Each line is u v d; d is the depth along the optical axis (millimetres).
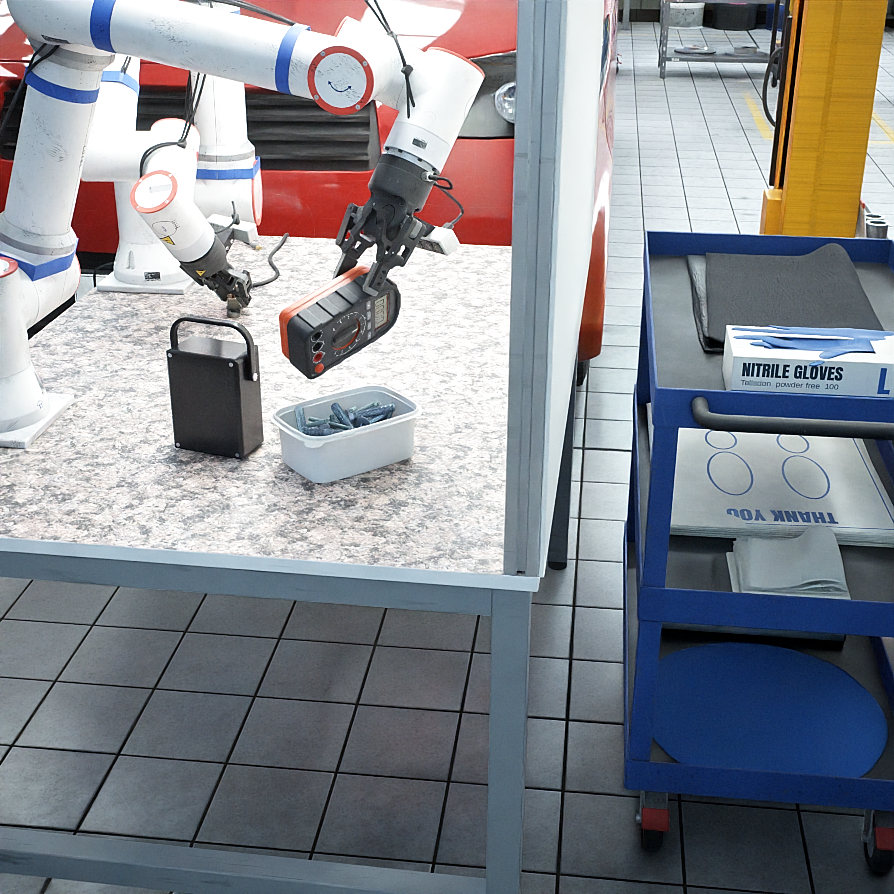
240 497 1634
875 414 1715
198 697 2453
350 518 1585
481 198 2891
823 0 3172
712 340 2009
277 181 2882
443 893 1695
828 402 1716
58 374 2007
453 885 1708
